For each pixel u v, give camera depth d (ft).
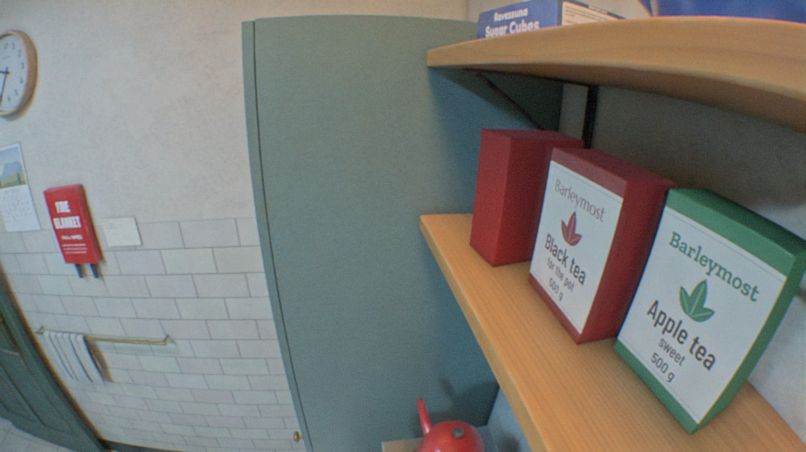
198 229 3.399
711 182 0.879
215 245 3.502
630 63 0.402
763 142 0.652
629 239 0.791
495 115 1.711
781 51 0.173
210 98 2.896
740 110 0.577
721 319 0.544
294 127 1.596
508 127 1.747
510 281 1.261
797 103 0.188
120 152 2.916
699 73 0.290
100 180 2.979
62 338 3.459
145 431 4.669
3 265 3.060
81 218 2.964
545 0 0.908
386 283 2.030
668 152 1.065
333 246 1.883
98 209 3.096
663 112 1.060
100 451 4.421
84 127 2.719
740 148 0.744
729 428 0.553
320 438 2.595
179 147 3.025
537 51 0.641
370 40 1.480
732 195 0.795
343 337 2.155
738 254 0.507
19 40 2.001
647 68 0.374
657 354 0.727
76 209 2.913
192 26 2.584
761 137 0.657
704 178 0.908
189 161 3.100
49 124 2.595
